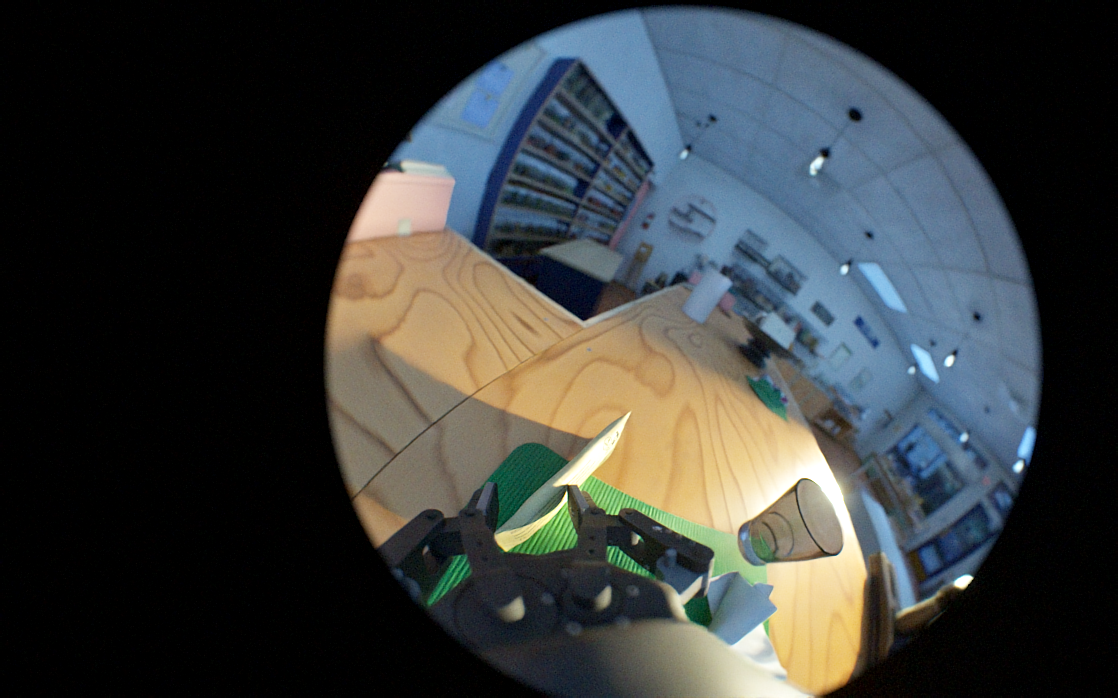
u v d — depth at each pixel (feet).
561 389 0.790
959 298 3.370
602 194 6.774
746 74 2.194
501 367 0.663
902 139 1.418
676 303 3.135
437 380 0.429
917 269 4.735
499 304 0.884
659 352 1.560
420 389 0.362
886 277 7.177
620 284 13.057
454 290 0.705
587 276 3.614
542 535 0.365
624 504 0.576
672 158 8.657
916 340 8.720
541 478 0.483
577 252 4.067
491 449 0.446
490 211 2.848
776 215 10.048
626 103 3.555
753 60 1.623
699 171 9.472
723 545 0.616
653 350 1.529
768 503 0.934
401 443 0.233
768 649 0.251
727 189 9.799
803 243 10.492
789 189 7.328
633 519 0.293
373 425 0.173
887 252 5.717
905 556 6.024
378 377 0.238
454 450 0.358
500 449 0.466
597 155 4.279
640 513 0.317
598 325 1.346
